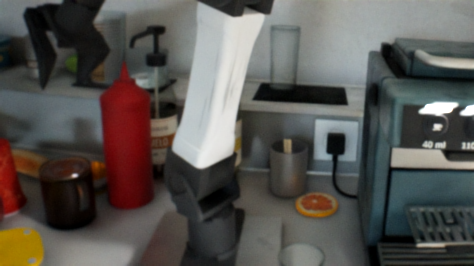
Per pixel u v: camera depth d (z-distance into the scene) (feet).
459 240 1.517
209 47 1.531
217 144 1.638
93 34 2.065
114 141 2.012
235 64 1.558
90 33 2.053
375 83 1.805
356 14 3.152
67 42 1.908
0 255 1.411
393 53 2.082
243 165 2.702
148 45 3.090
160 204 2.178
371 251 1.761
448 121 1.424
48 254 1.616
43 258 1.582
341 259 1.885
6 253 1.434
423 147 1.436
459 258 1.810
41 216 1.877
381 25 3.176
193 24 3.088
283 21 3.127
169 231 1.885
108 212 2.027
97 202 2.100
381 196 1.772
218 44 1.505
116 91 2.019
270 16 3.115
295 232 2.068
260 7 1.595
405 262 1.655
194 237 1.669
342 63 3.204
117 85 2.038
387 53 2.088
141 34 2.167
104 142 2.040
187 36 3.099
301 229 2.099
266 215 2.197
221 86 1.547
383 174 1.757
